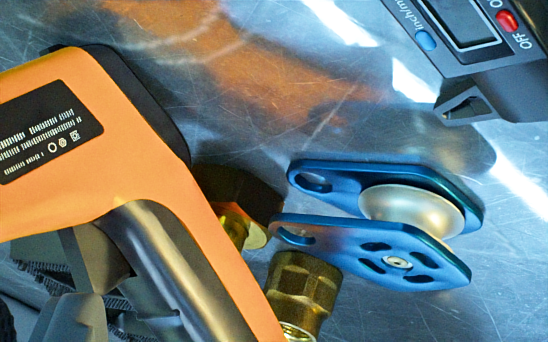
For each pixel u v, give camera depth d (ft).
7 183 0.722
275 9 0.709
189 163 0.908
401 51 0.705
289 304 1.118
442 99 0.725
